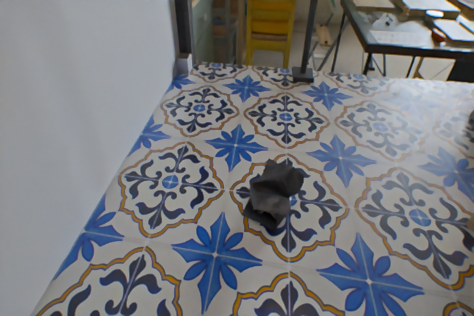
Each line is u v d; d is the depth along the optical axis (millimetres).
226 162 503
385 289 339
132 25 497
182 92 685
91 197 415
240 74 756
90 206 414
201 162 503
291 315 317
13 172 280
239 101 655
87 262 364
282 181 399
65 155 353
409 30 1361
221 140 549
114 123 463
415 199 441
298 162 503
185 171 486
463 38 1229
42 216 323
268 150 527
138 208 428
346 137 556
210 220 412
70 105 355
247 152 523
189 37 741
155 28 597
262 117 607
